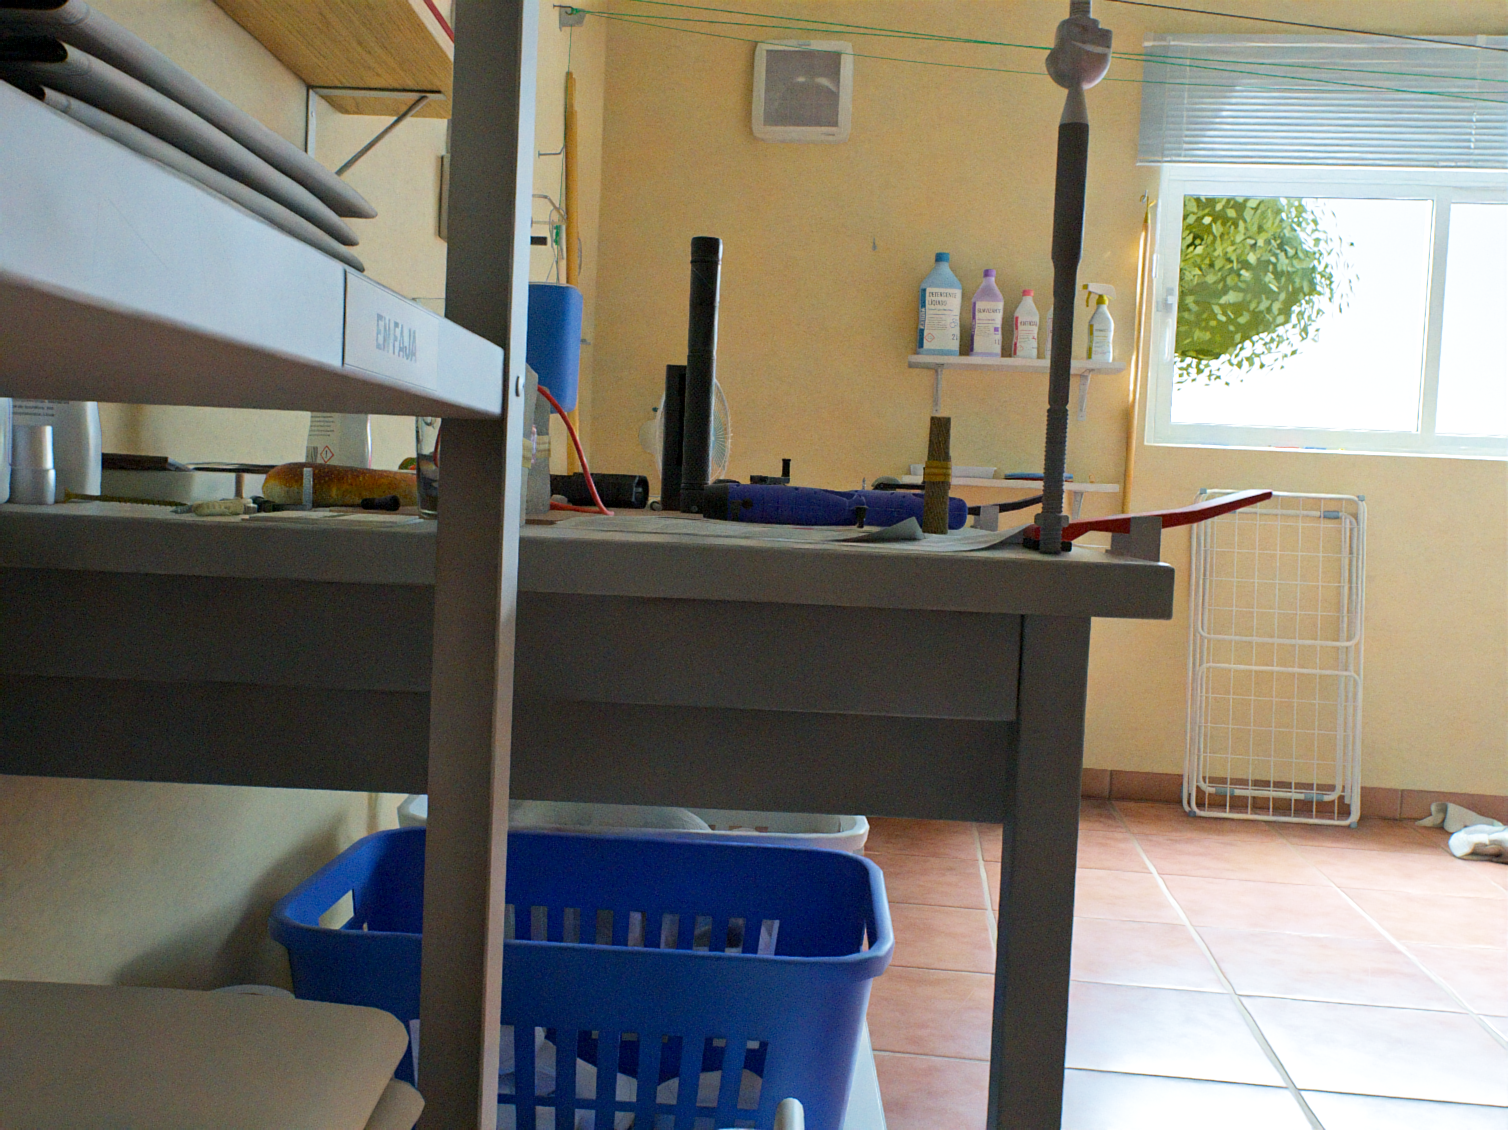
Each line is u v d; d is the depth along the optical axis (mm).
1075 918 3052
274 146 405
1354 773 4068
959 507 1218
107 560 711
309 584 749
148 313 245
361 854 1583
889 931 1365
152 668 752
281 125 1598
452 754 611
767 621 747
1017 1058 750
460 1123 618
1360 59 4107
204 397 516
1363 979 2736
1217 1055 2320
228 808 1534
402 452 2192
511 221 567
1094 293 4160
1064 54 748
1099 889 3291
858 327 4342
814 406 4368
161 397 531
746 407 4393
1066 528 815
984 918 3021
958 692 747
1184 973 2724
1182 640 4271
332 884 1487
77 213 218
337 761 800
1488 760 4184
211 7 1390
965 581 706
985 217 4284
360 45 1510
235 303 283
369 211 492
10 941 1092
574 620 748
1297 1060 2315
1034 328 4164
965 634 746
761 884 1663
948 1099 2103
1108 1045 2342
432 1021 616
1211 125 4172
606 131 4406
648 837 1686
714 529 866
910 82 4293
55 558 712
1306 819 4080
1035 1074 751
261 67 1529
